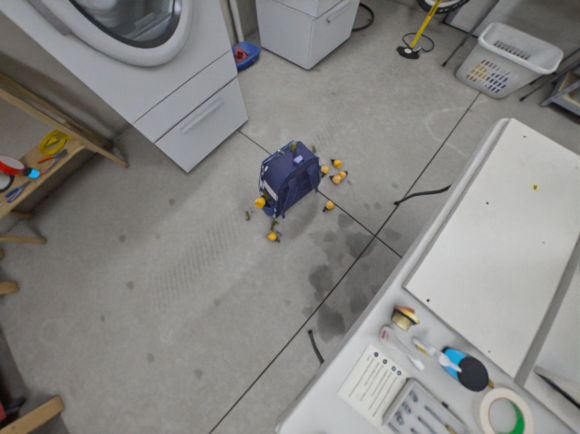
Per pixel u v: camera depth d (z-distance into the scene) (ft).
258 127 4.184
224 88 3.110
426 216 3.370
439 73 4.399
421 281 1.191
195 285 3.269
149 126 2.527
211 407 2.711
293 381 2.758
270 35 4.501
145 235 3.600
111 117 4.082
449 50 4.635
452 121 3.951
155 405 2.752
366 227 3.383
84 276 3.433
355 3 4.042
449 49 4.646
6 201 2.858
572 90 3.659
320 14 3.442
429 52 4.643
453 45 4.688
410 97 4.211
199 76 2.577
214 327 3.051
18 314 3.288
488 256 1.205
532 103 3.991
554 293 1.152
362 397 1.067
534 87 4.129
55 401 2.758
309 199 3.605
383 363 1.112
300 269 3.245
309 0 3.265
